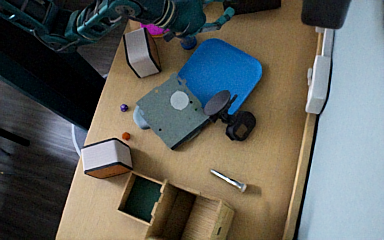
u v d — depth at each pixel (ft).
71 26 2.406
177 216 2.023
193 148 2.642
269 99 2.649
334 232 1.005
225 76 2.770
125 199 2.555
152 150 2.699
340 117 1.372
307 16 0.852
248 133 2.533
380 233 0.586
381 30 0.870
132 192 2.599
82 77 4.359
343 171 1.085
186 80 2.824
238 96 2.696
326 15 0.823
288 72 2.688
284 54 2.742
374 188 0.693
